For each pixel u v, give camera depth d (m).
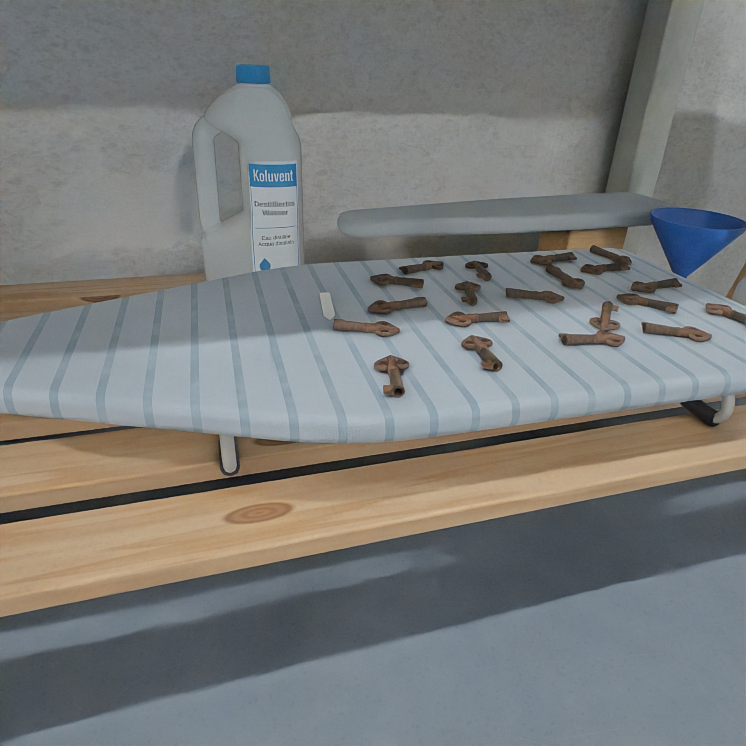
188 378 0.398
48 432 0.501
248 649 0.543
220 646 0.544
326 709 0.496
